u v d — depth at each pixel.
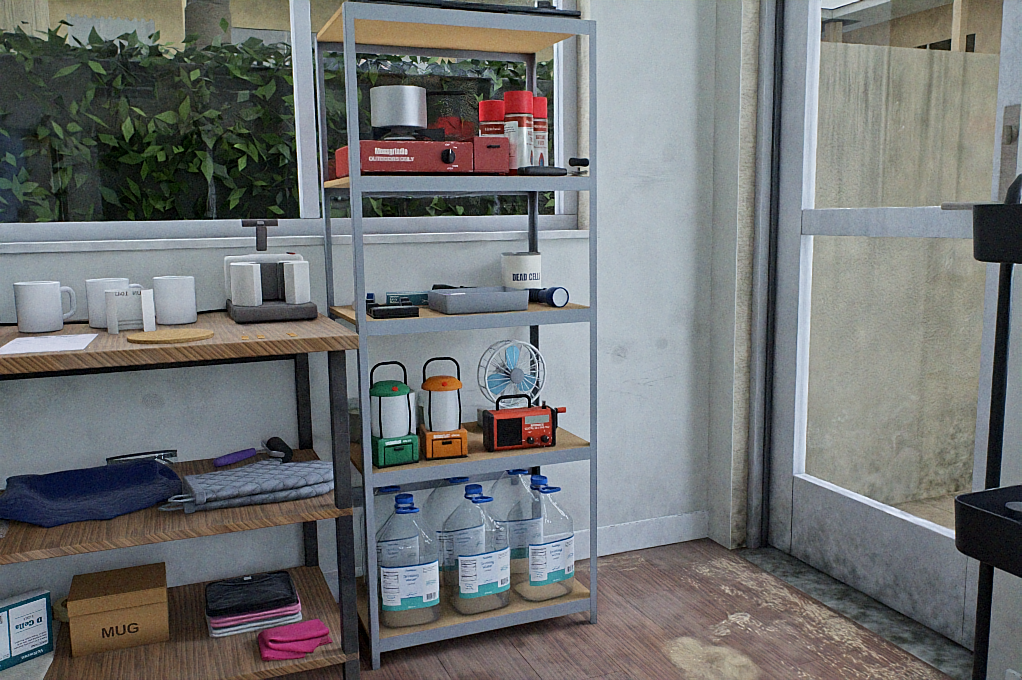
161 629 1.780
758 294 2.469
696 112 2.488
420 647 2.028
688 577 2.395
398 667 1.940
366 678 1.896
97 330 1.736
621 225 2.445
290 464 1.824
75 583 1.788
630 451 2.555
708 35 2.470
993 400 1.302
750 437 2.549
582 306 2.047
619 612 2.191
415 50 2.141
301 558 2.226
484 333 2.333
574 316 2.001
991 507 1.308
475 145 1.902
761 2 2.370
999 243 1.165
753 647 2.004
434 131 1.935
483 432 2.057
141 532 1.564
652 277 2.505
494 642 2.047
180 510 1.680
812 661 1.938
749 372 2.531
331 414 1.663
